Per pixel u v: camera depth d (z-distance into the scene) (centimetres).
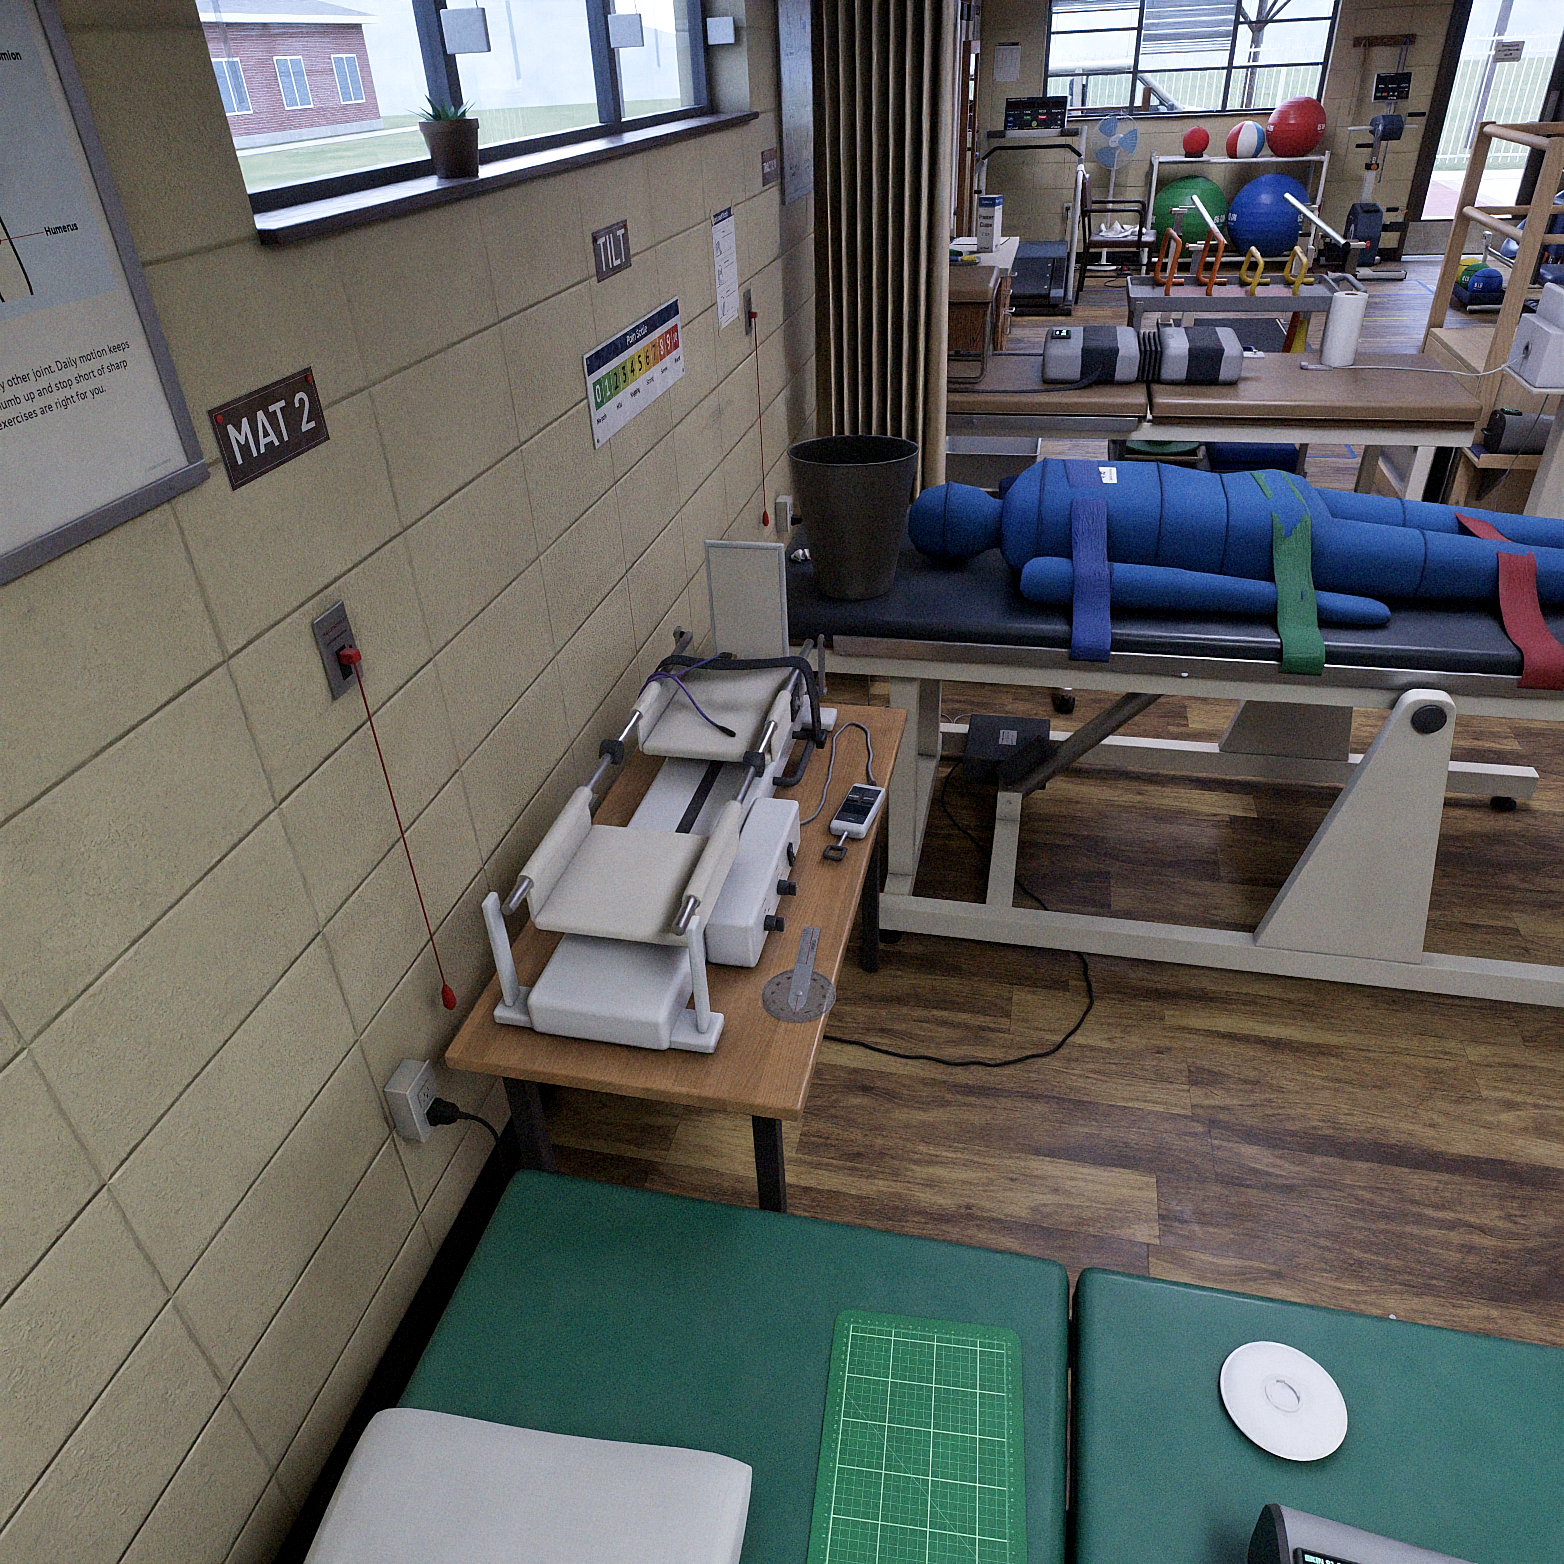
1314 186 958.4
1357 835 223.7
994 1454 121.8
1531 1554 111.8
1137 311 449.1
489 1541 106.2
